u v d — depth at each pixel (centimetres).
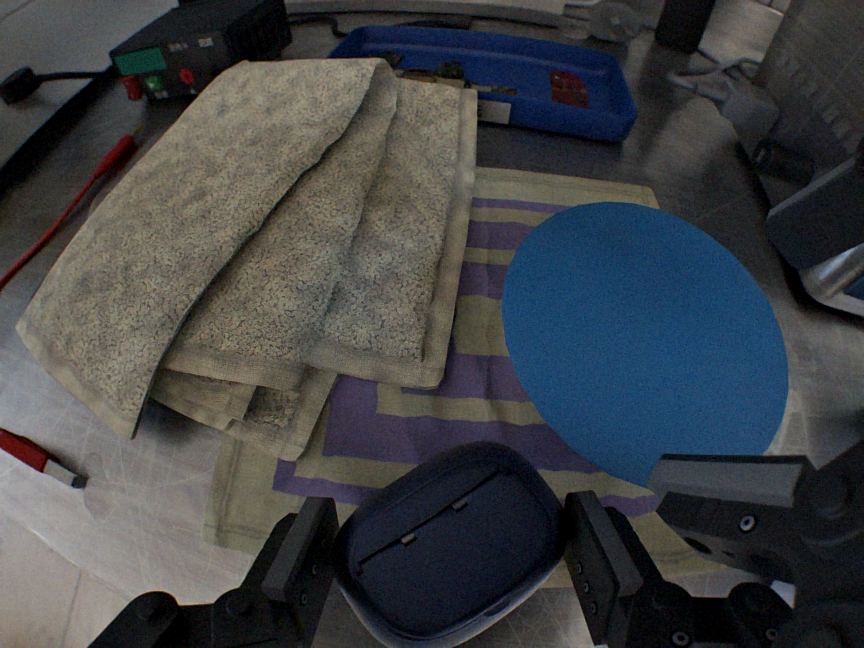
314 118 17.6
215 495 11.9
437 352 14.2
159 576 10.4
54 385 13.9
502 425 13.2
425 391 13.8
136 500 11.7
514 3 29.9
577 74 25.6
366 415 13.5
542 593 10.4
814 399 12.9
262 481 12.2
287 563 7.5
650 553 10.6
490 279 16.2
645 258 13.7
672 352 11.7
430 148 19.5
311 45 29.4
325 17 32.1
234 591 6.4
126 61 22.2
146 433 13.0
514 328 12.3
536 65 26.1
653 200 18.8
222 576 10.6
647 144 21.5
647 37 31.9
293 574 7.1
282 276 13.9
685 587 9.9
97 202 20.2
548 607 10.1
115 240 14.5
